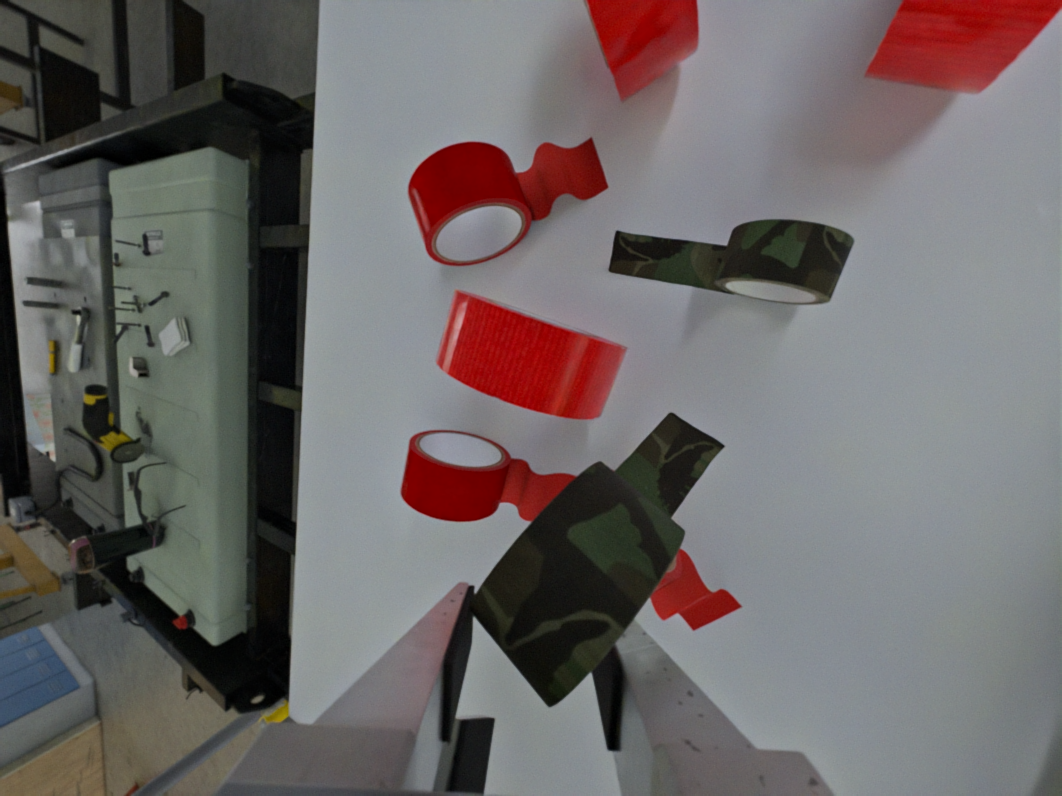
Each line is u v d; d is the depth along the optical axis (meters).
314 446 0.495
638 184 0.288
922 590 0.233
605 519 0.097
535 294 0.334
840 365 0.242
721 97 0.259
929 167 0.216
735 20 0.252
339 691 0.515
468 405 0.377
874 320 0.233
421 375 0.402
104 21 2.246
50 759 3.147
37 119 2.289
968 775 0.230
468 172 0.260
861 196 0.231
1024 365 0.206
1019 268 0.204
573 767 0.357
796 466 0.257
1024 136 0.199
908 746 0.242
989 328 0.211
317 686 0.537
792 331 0.252
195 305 0.920
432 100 0.366
